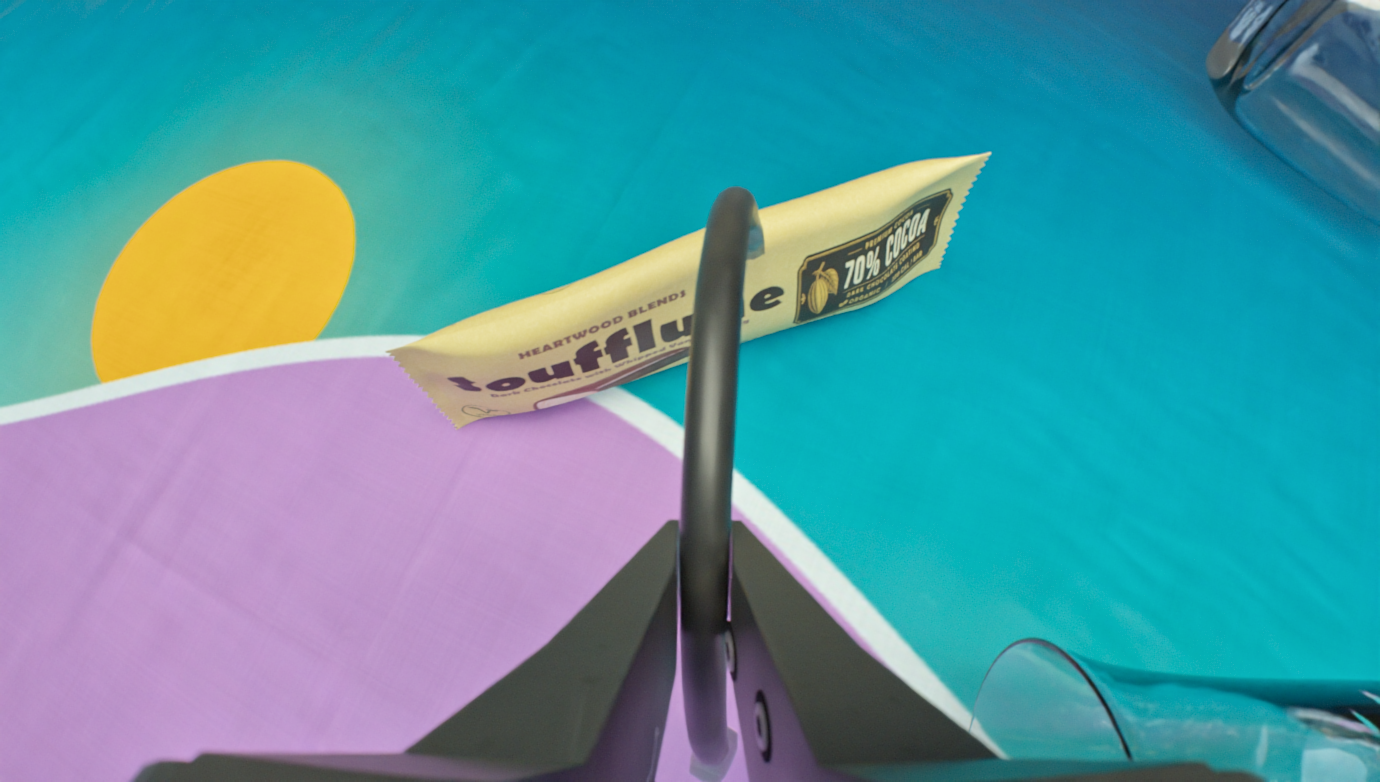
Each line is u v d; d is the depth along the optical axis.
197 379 0.275
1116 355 0.252
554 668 0.085
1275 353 0.248
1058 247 0.270
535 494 0.248
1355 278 0.257
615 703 0.080
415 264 0.286
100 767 0.220
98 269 0.303
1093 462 0.238
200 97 0.340
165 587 0.243
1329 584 0.215
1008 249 0.271
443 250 0.288
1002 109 0.298
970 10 0.323
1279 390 0.242
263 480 0.256
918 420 0.248
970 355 0.256
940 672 0.218
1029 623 0.221
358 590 0.239
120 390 0.276
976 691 0.215
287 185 0.309
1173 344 0.252
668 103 0.309
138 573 0.246
